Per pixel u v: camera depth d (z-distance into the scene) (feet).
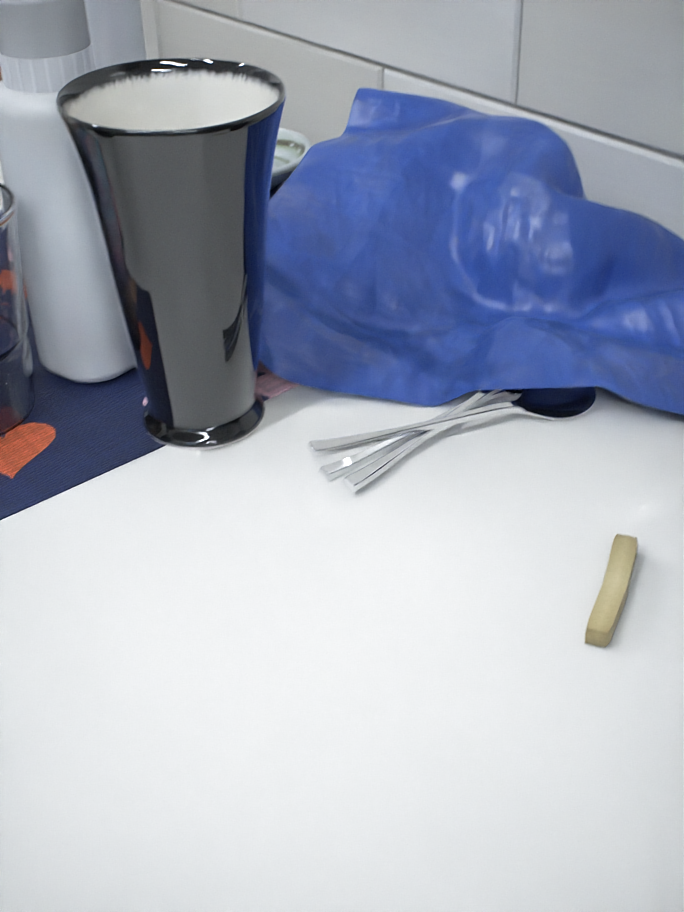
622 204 2.367
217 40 3.235
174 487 1.612
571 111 2.376
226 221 1.469
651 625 1.363
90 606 1.414
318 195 2.081
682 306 1.900
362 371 1.795
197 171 1.401
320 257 1.995
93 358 1.798
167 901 1.077
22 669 1.329
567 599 1.403
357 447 1.622
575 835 1.125
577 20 2.278
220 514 1.559
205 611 1.402
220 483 1.617
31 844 1.132
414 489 1.595
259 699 1.282
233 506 1.573
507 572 1.447
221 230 1.473
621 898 1.068
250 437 1.710
